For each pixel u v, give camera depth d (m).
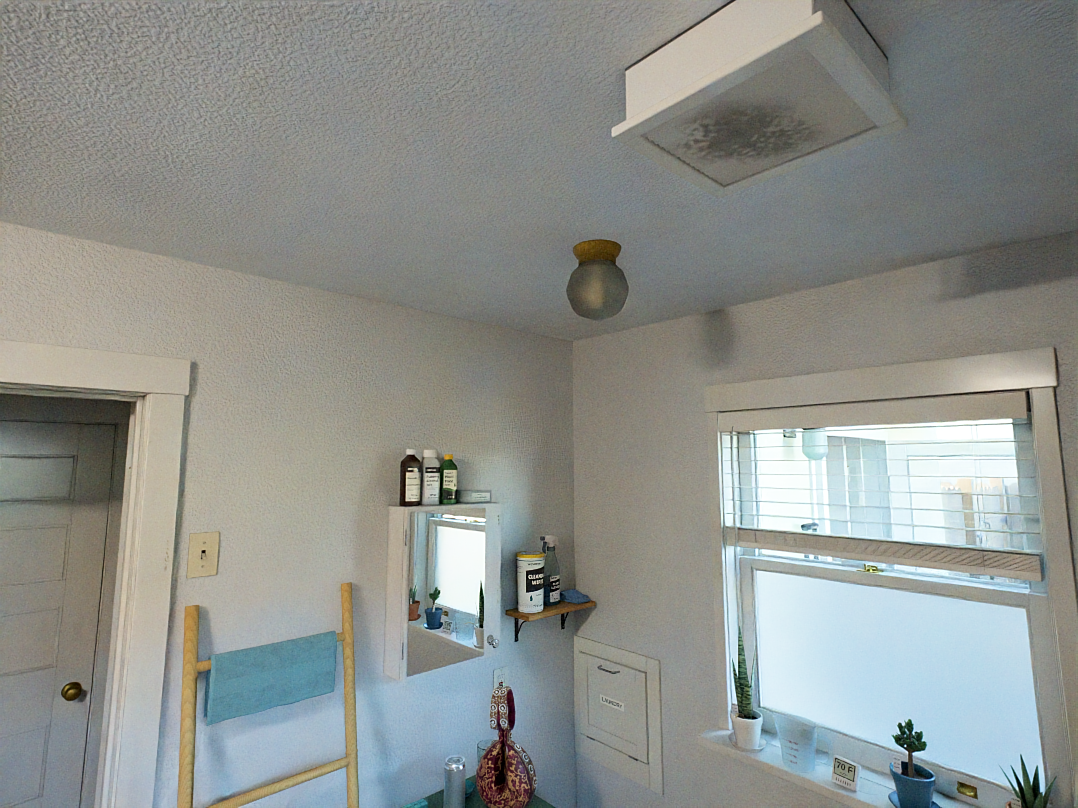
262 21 0.734
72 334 1.404
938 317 1.572
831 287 1.780
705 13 0.719
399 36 0.756
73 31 0.757
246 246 1.473
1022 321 1.444
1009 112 0.928
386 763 1.841
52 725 2.317
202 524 1.552
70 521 2.398
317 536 1.751
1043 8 0.722
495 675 2.143
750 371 1.951
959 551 1.490
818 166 1.083
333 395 1.820
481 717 2.094
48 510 2.356
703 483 2.050
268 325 1.706
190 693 1.448
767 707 1.906
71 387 1.388
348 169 1.091
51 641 2.342
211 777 1.523
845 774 1.579
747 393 1.932
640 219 1.309
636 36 0.756
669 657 2.100
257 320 1.687
